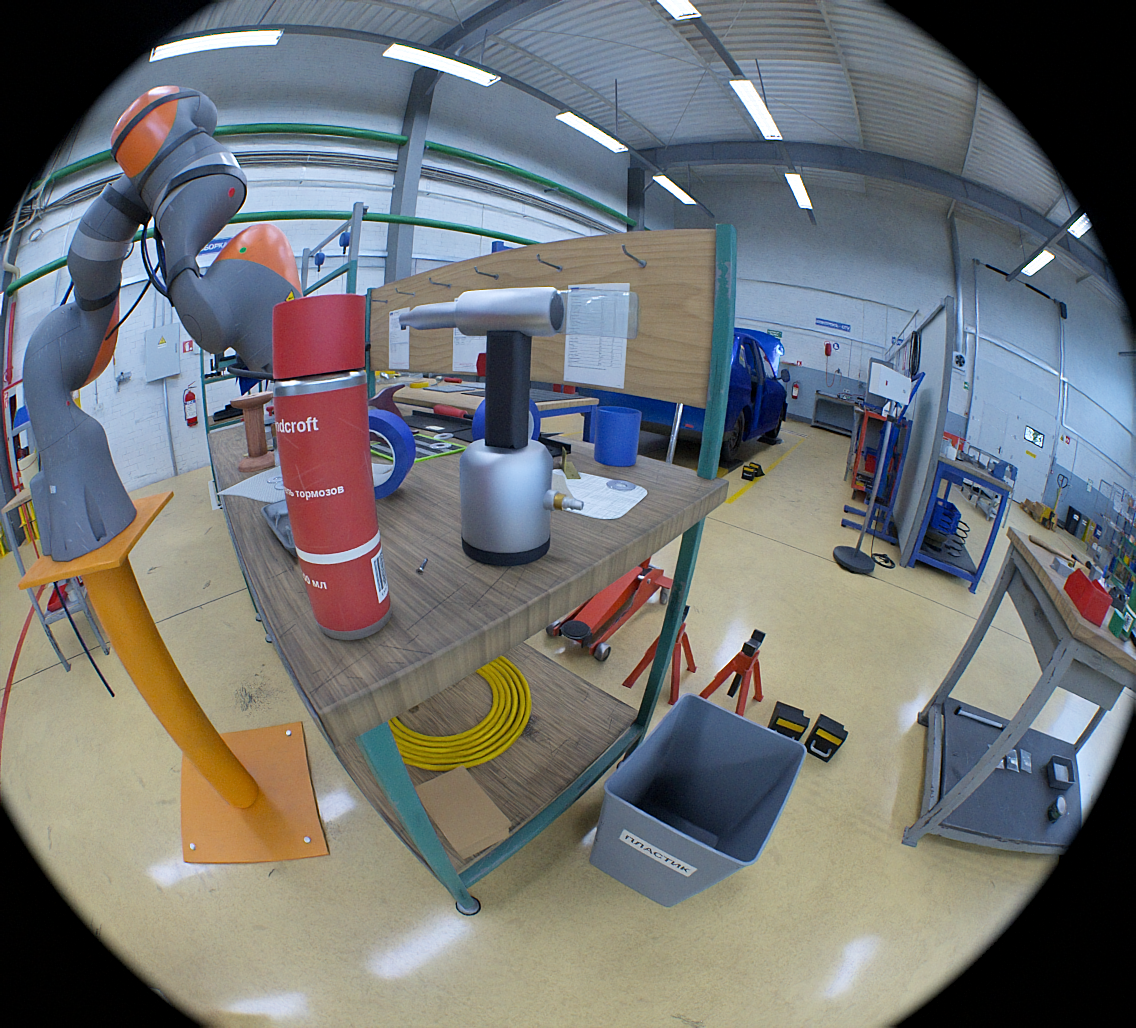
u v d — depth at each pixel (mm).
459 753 805
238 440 913
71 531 307
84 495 332
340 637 273
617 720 934
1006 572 675
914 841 515
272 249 315
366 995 302
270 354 373
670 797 871
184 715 563
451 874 463
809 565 2193
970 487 4356
